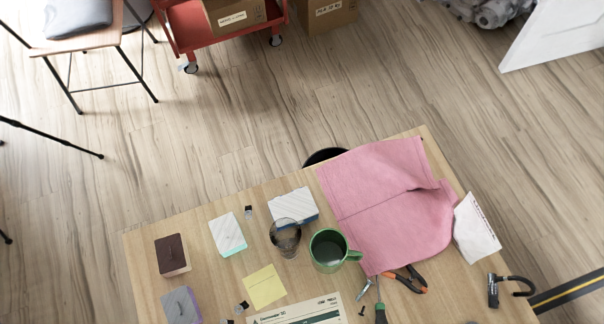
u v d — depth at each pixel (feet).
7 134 7.100
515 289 2.981
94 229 6.354
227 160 6.759
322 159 5.820
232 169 6.690
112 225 6.371
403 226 3.184
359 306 2.970
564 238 6.064
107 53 7.750
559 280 5.826
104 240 6.278
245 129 6.983
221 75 7.453
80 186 6.656
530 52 6.881
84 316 5.836
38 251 6.242
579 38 6.921
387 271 3.011
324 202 3.298
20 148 6.979
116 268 6.099
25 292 6.000
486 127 6.852
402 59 7.468
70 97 6.832
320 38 7.723
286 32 7.809
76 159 6.858
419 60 7.447
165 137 6.972
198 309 2.967
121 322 5.788
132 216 6.420
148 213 6.432
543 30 6.394
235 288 3.049
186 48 6.778
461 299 2.966
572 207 6.250
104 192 6.600
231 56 7.620
